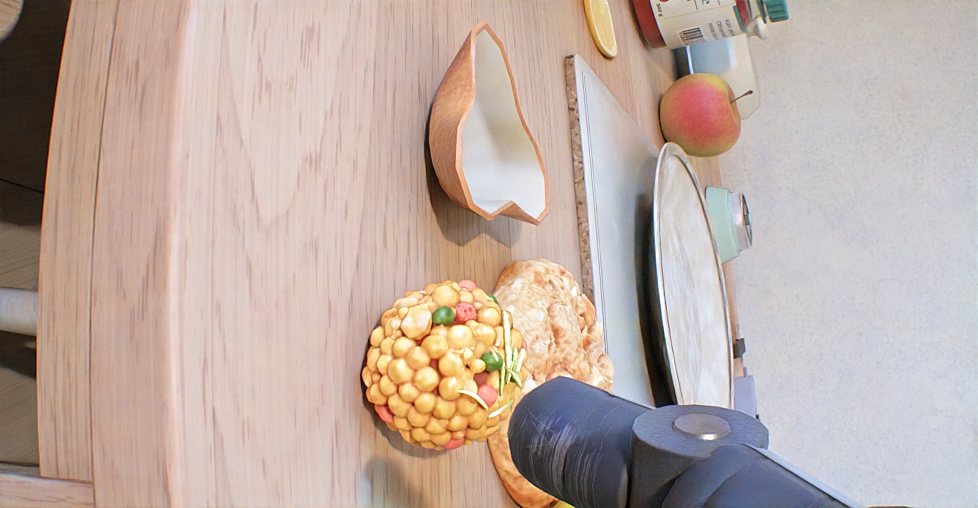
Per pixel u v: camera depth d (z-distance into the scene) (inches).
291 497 7.28
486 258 11.78
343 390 8.29
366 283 8.97
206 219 6.88
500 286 11.70
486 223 11.95
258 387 7.15
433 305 8.31
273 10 8.12
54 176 10.01
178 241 6.57
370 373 8.31
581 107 16.14
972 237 28.87
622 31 21.45
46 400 9.34
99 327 6.76
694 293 22.15
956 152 29.66
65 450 9.03
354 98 9.29
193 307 6.59
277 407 7.34
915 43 31.04
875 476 29.01
